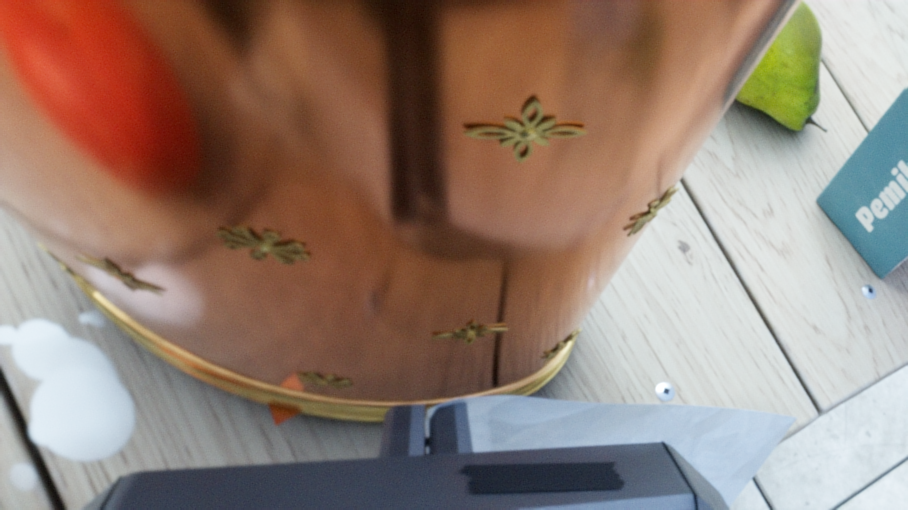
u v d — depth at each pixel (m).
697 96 0.152
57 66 0.115
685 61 0.136
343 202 0.150
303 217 0.155
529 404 0.231
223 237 0.162
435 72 0.118
